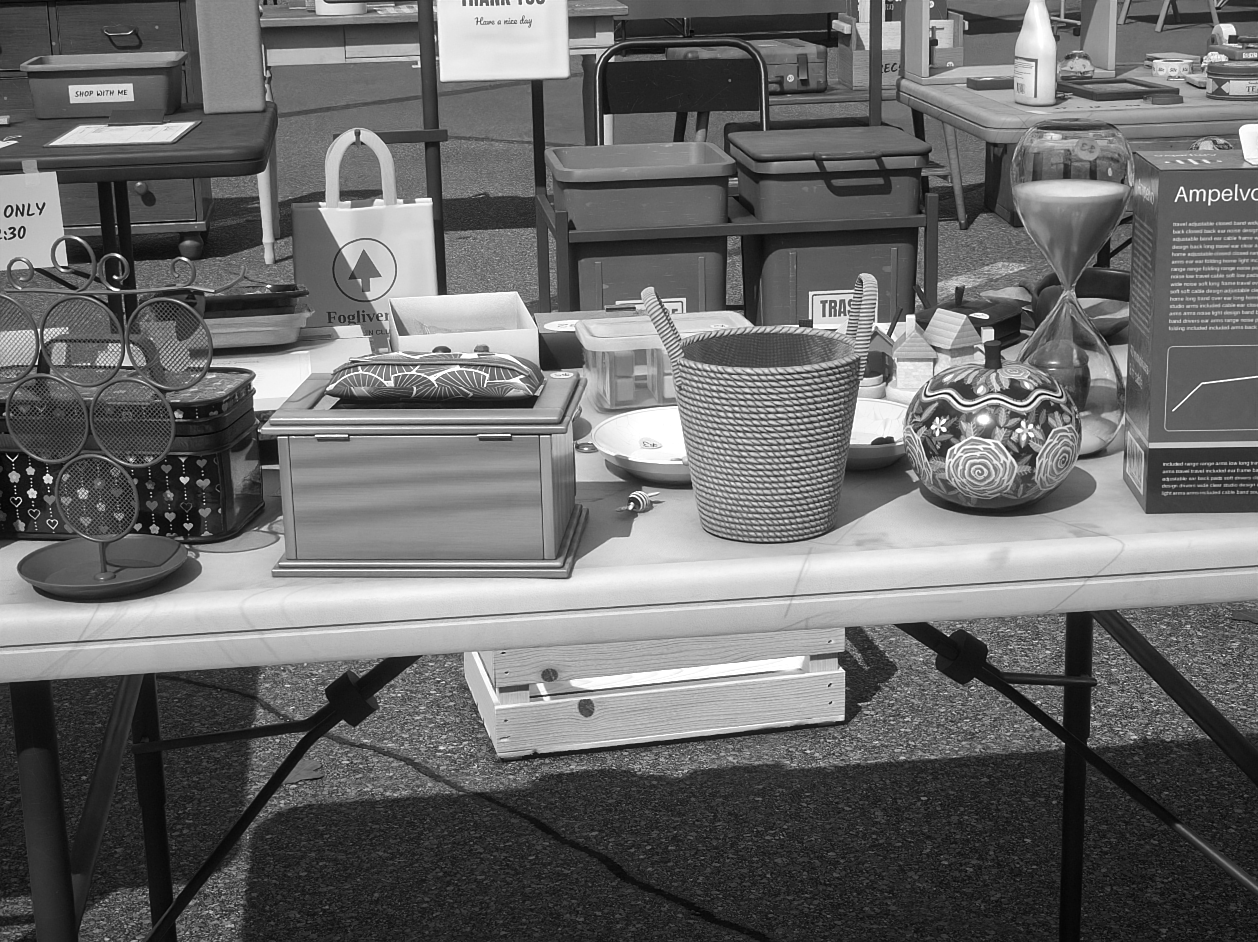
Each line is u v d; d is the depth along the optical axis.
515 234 7.196
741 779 2.956
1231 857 2.695
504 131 9.842
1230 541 1.531
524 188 8.169
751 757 3.027
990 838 2.763
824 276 4.047
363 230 4.152
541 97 4.321
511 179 8.401
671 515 1.612
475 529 1.482
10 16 6.587
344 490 1.482
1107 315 2.179
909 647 3.424
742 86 5.056
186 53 4.320
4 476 1.580
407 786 2.961
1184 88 4.220
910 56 4.469
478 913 2.602
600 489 1.682
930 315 2.101
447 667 3.390
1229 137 7.040
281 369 1.889
